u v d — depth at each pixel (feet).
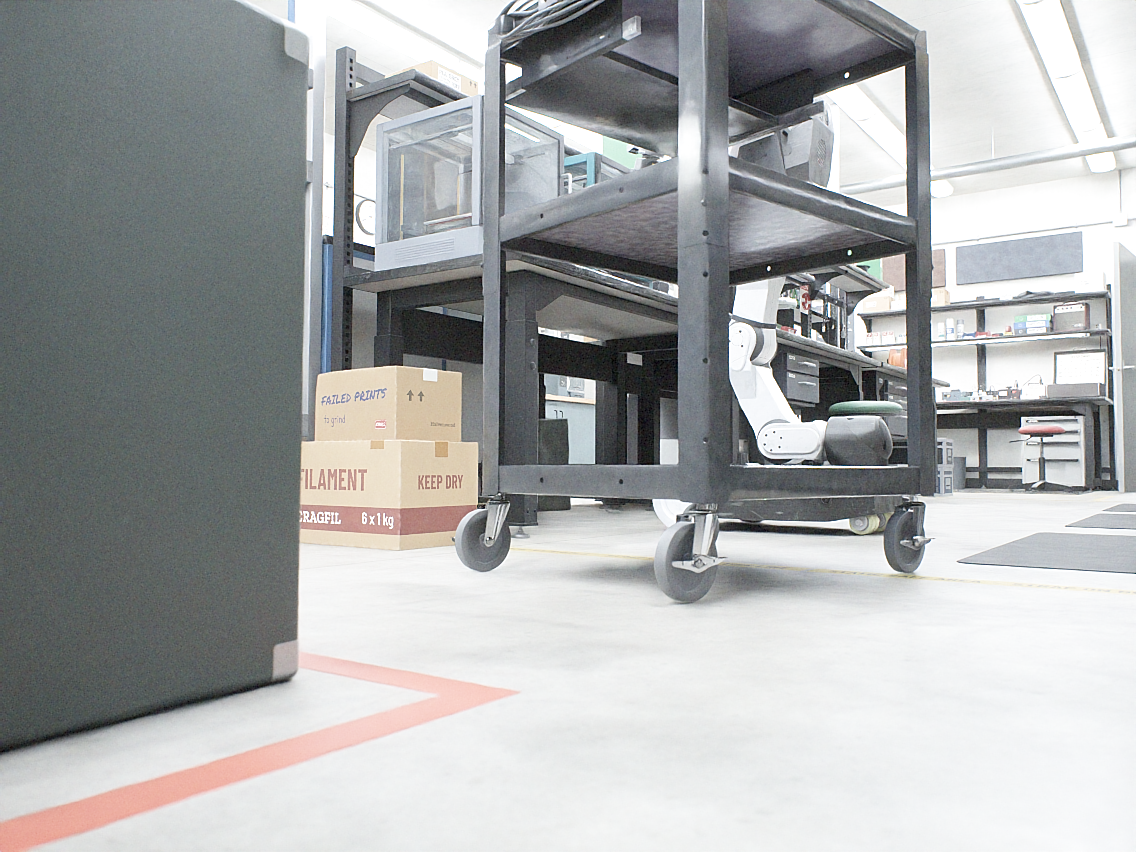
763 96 6.789
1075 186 28.232
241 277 2.681
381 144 9.319
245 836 1.640
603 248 6.447
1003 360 29.198
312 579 5.320
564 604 4.402
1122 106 22.713
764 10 5.638
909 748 2.171
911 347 6.016
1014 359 29.017
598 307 10.524
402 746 2.168
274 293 2.784
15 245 2.136
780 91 6.674
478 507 5.822
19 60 2.153
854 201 5.382
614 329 12.212
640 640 3.500
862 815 1.752
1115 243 24.789
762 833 1.663
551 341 11.833
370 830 1.669
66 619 2.221
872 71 6.294
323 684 2.777
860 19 5.499
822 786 1.910
